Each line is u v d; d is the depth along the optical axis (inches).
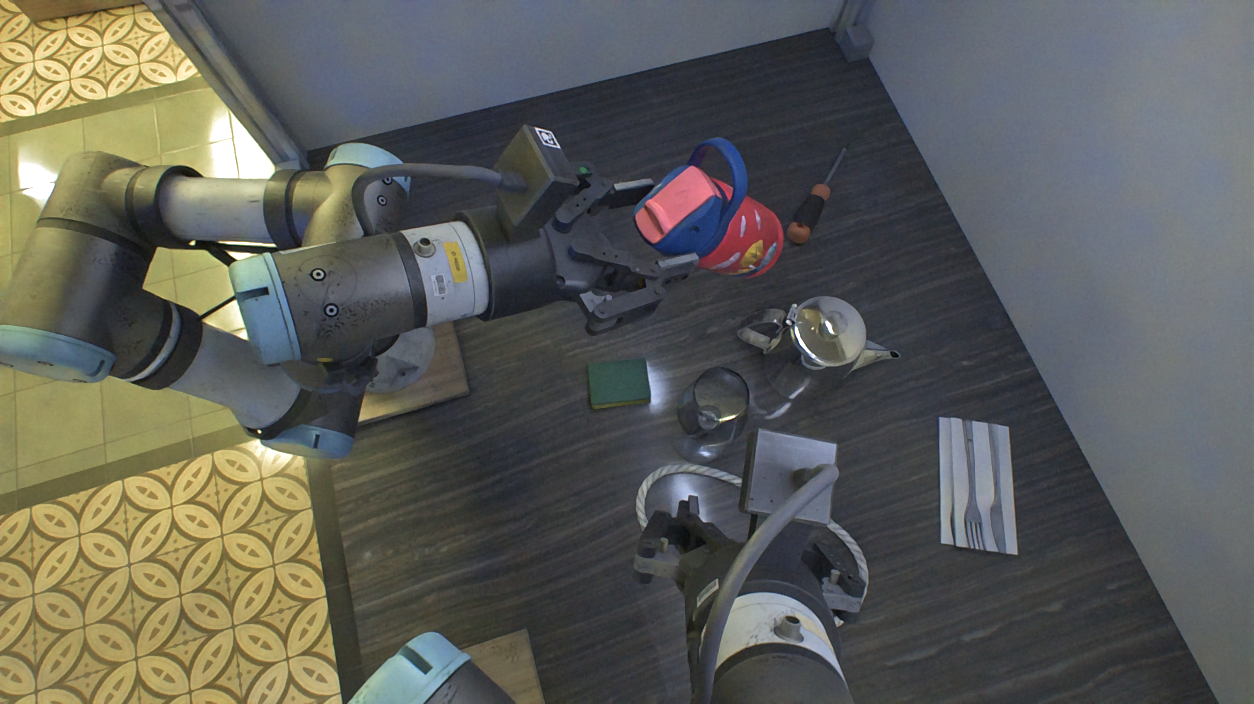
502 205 16.04
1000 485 33.78
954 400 35.62
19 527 60.24
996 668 31.23
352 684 30.76
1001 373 36.17
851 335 30.80
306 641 57.37
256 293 14.47
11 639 57.13
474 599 31.95
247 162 73.63
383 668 10.18
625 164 40.38
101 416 63.79
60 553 59.54
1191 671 31.30
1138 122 26.79
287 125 37.86
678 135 41.15
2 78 77.04
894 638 31.61
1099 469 33.96
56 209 19.55
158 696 55.81
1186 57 24.31
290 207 19.20
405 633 31.41
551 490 33.74
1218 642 29.95
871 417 35.25
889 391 35.75
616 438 34.69
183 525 60.49
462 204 39.29
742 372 36.00
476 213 16.91
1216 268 25.39
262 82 35.07
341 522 33.08
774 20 42.17
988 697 30.81
